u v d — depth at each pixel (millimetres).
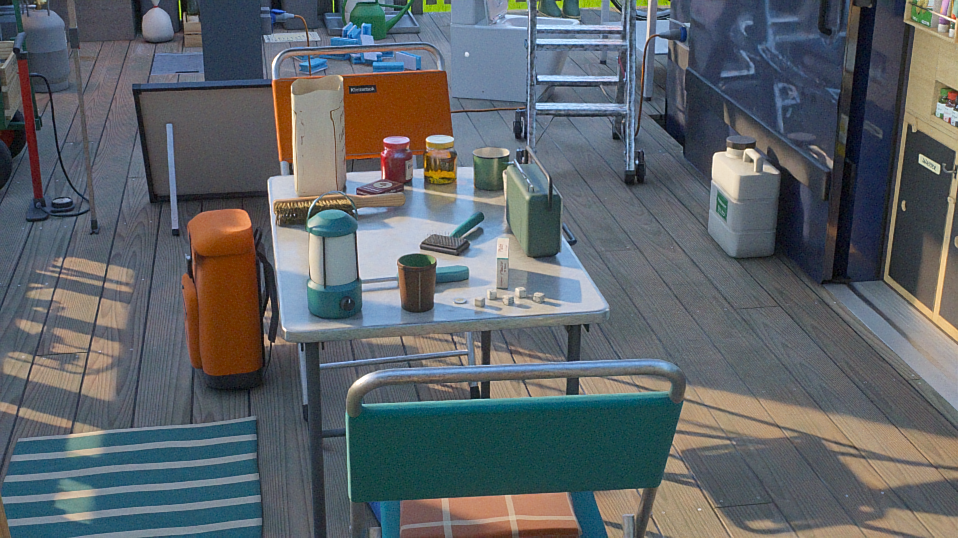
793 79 4461
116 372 3782
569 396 1880
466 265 2659
